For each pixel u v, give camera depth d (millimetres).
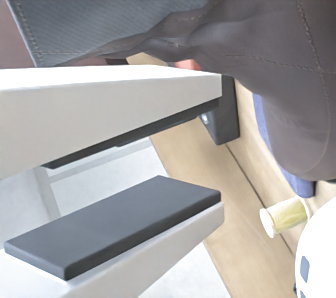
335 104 375
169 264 99
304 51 347
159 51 337
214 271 767
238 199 801
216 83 101
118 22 299
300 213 626
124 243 93
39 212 855
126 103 87
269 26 334
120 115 86
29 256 89
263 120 620
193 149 860
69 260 87
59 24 286
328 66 357
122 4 291
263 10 327
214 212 106
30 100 74
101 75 89
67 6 280
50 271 87
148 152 896
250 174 801
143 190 109
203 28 333
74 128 80
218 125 749
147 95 90
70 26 289
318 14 335
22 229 841
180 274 771
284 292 713
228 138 770
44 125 77
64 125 79
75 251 90
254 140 729
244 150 786
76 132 81
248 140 752
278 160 468
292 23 334
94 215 101
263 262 741
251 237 765
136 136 91
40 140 76
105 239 93
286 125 418
